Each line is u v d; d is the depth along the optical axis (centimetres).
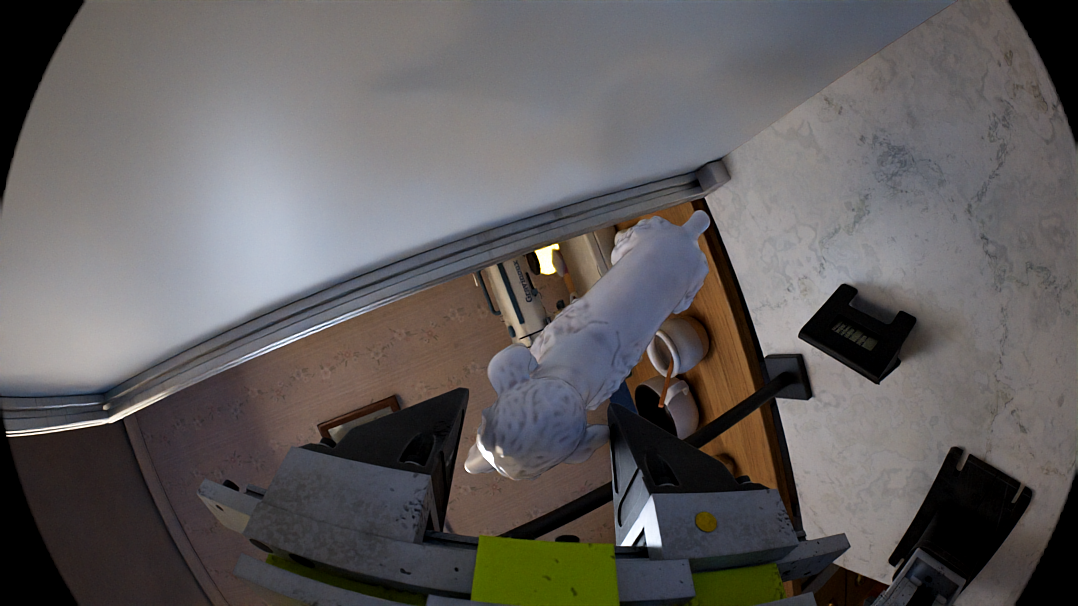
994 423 17.9
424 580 6.8
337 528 7.4
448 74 12.9
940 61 14.9
